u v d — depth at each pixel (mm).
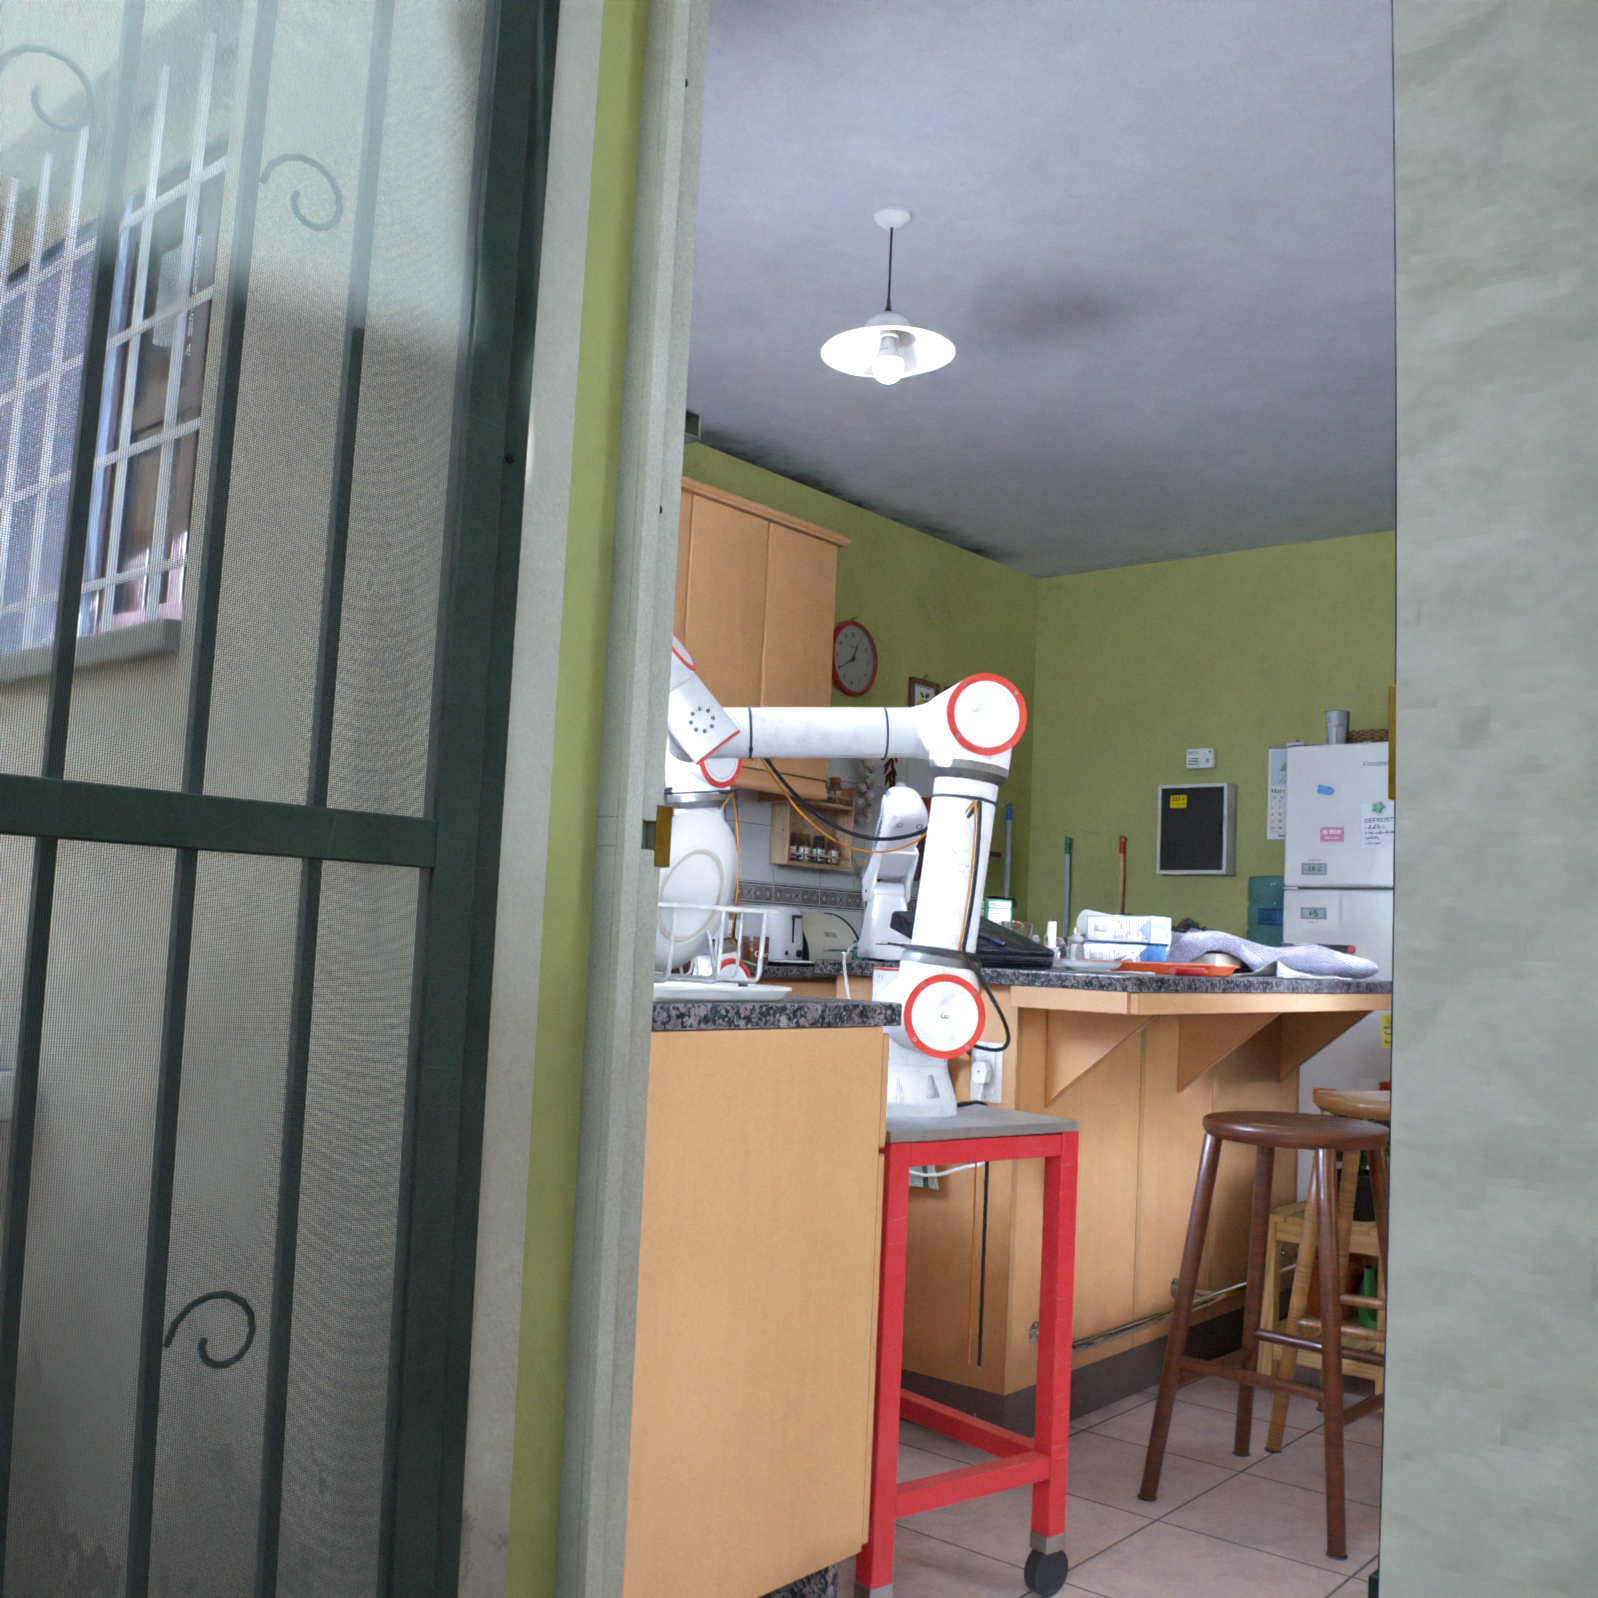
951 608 6127
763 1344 1751
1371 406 4393
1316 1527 2449
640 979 1441
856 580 5653
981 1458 2737
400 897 1208
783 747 2231
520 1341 1355
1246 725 5941
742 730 2212
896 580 5845
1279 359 4085
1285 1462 2771
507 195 1297
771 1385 1760
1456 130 115
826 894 5458
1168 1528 2426
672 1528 1631
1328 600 5772
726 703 4649
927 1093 2198
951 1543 2332
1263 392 4331
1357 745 4992
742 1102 1735
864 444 4961
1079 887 6355
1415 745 113
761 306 3908
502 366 1288
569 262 1432
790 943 4765
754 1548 1730
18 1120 989
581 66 1449
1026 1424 2854
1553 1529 101
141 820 1051
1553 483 108
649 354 1461
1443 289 115
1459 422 113
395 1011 1202
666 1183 1639
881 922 3289
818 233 3486
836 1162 1862
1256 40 2652
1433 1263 108
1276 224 3329
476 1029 1292
